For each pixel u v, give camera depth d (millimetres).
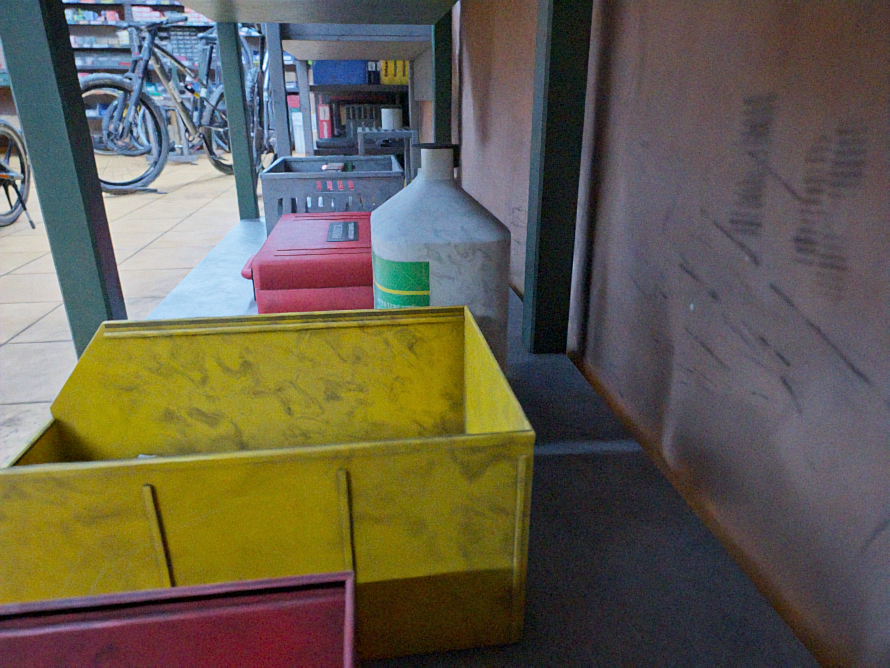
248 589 247
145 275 2040
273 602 250
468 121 1556
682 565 431
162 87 6549
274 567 323
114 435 505
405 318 502
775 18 406
